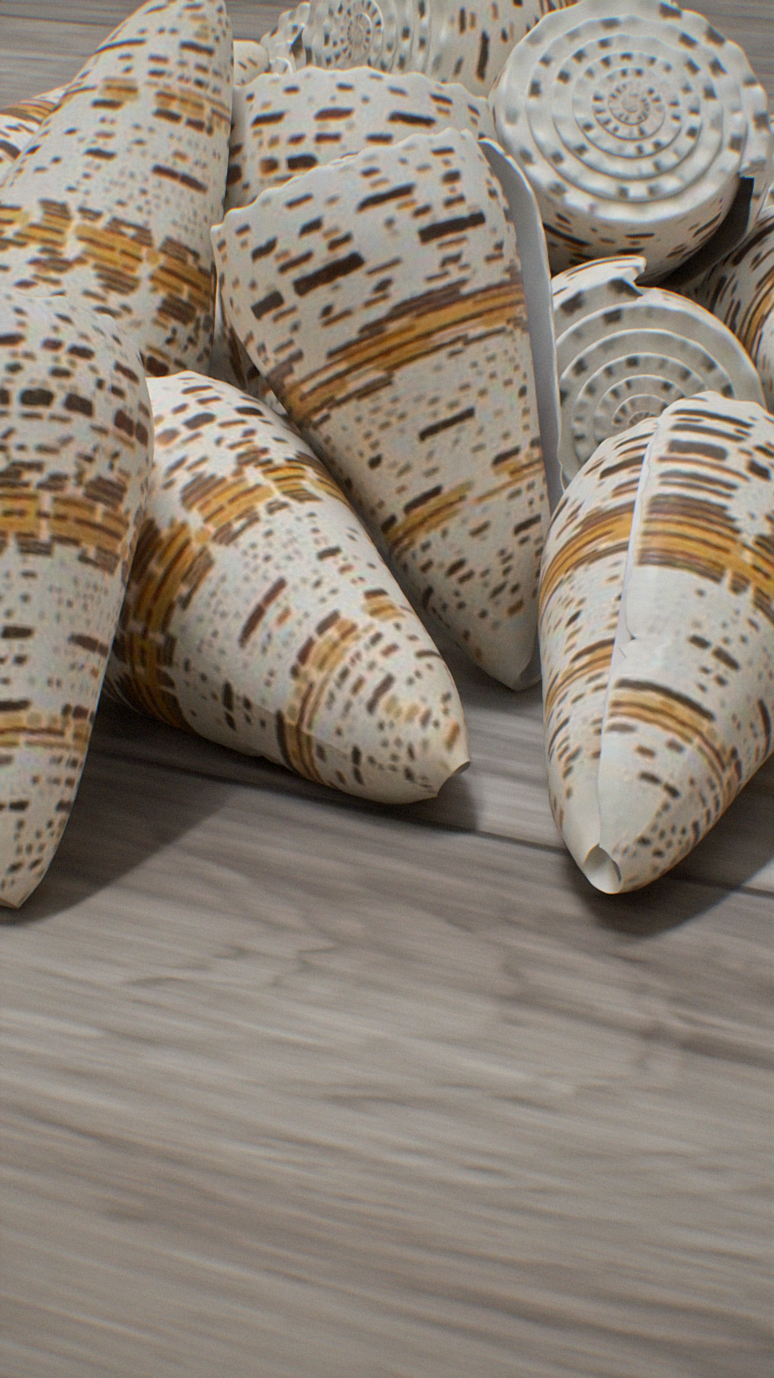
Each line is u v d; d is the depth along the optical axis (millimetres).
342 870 444
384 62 559
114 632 448
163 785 468
